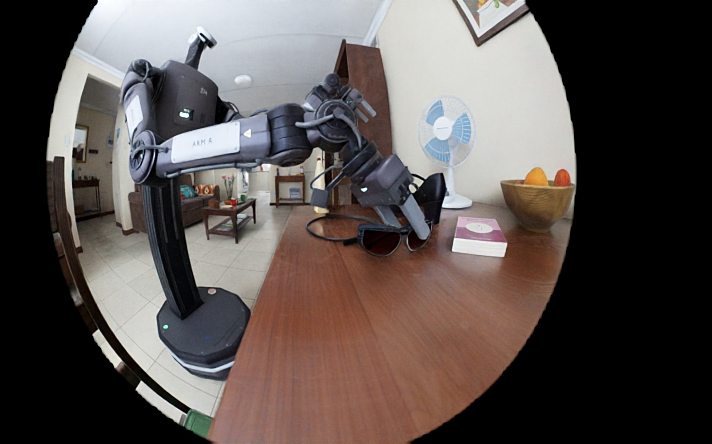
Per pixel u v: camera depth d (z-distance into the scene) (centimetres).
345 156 25.5
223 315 53.0
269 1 97.4
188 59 43.9
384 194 20.5
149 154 18.4
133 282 61.5
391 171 19.7
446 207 43.6
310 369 6.3
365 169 22.3
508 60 17.2
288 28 136.7
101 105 114.7
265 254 173.1
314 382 5.2
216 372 27.5
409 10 68.4
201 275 112.9
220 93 266.7
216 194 317.8
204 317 47.8
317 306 13.2
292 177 425.6
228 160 22.4
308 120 23.4
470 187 50.2
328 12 114.8
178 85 36.3
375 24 119.7
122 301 35.5
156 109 31.3
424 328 7.8
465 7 25.3
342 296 14.5
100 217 127.8
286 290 15.7
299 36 150.6
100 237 79.0
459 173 57.7
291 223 41.1
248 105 344.4
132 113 19.5
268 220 309.9
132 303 42.0
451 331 6.0
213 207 197.0
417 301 11.3
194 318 44.7
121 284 48.8
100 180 141.8
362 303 13.1
